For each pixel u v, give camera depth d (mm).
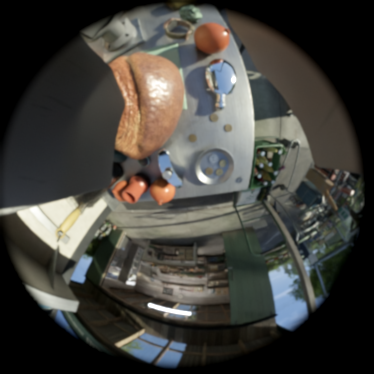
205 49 60
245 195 926
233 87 116
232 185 289
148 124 114
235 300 704
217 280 2657
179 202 1594
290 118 526
